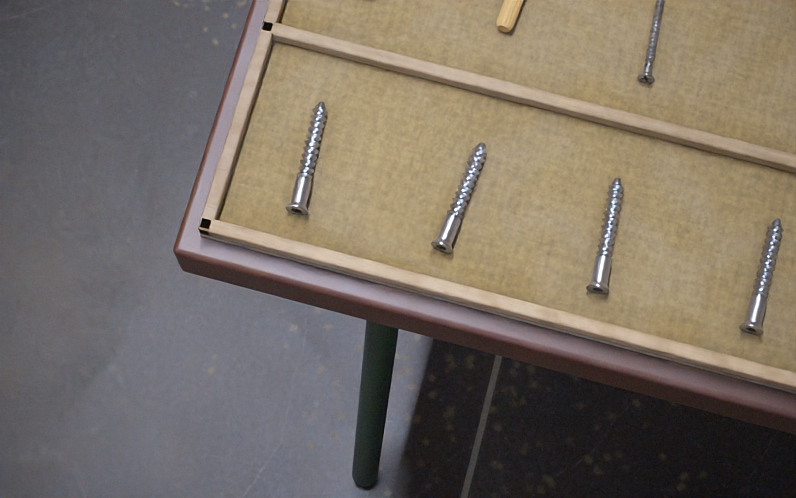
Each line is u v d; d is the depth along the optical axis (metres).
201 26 1.488
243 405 1.378
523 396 1.382
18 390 1.380
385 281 0.618
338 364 1.390
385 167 0.635
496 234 0.627
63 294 1.407
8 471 1.359
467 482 1.360
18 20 1.489
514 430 1.373
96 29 1.487
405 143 0.639
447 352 1.394
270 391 1.382
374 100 0.644
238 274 0.632
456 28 0.654
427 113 0.643
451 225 0.620
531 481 1.360
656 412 1.379
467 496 1.356
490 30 0.654
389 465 1.363
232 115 0.646
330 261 0.616
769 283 0.616
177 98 1.466
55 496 1.352
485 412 1.379
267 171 0.634
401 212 0.630
